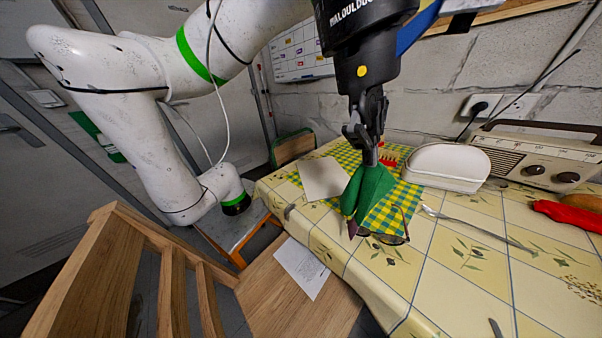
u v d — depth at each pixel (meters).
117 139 0.272
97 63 0.211
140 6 0.816
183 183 0.396
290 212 0.453
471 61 0.513
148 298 0.894
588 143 0.363
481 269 0.279
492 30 0.458
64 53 0.192
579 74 0.394
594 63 0.376
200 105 1.172
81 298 0.142
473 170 0.401
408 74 0.652
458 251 0.310
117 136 0.268
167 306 0.221
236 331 0.735
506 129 0.523
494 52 0.473
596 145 0.352
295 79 1.091
